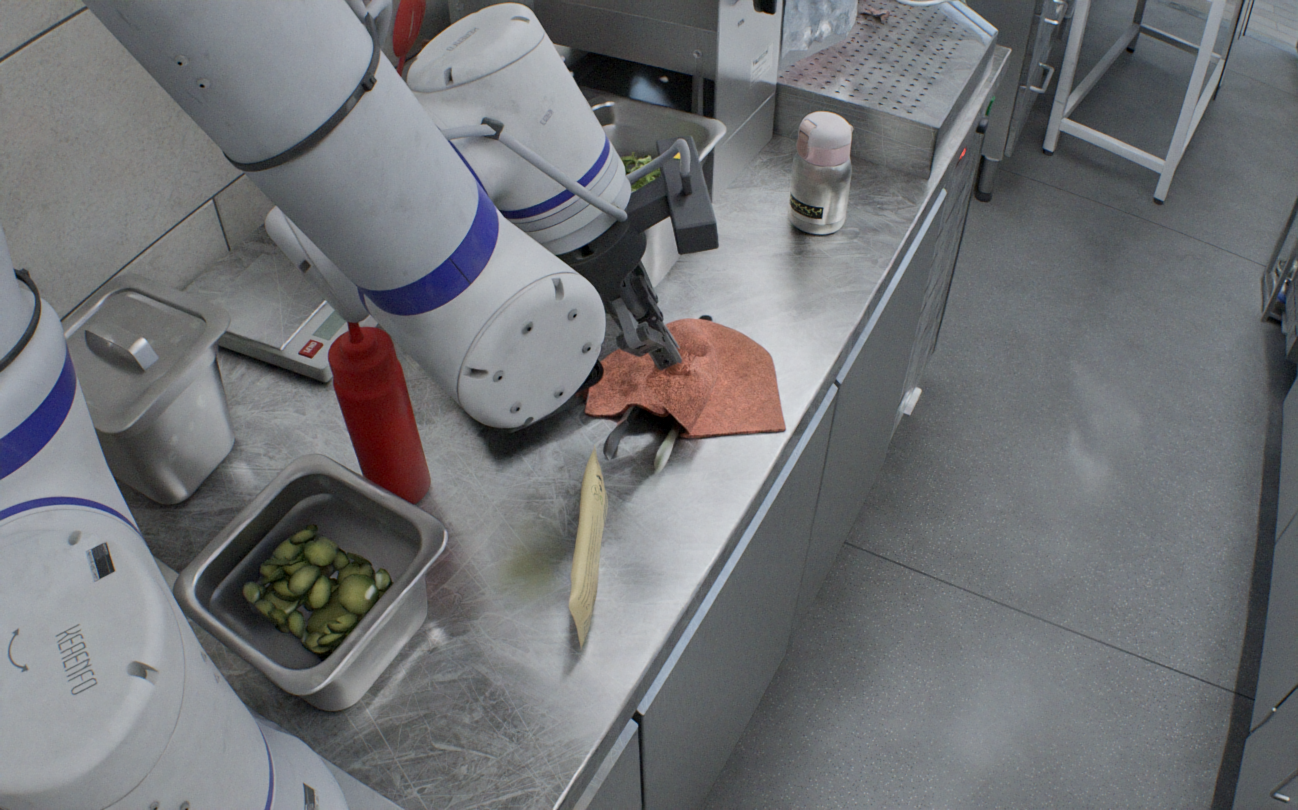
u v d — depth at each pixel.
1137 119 3.092
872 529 1.886
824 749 1.566
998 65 1.469
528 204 0.677
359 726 0.700
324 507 0.770
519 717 0.712
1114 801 1.469
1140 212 2.680
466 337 0.511
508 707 0.717
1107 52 3.166
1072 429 2.070
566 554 0.818
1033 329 2.299
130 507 0.838
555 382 0.563
